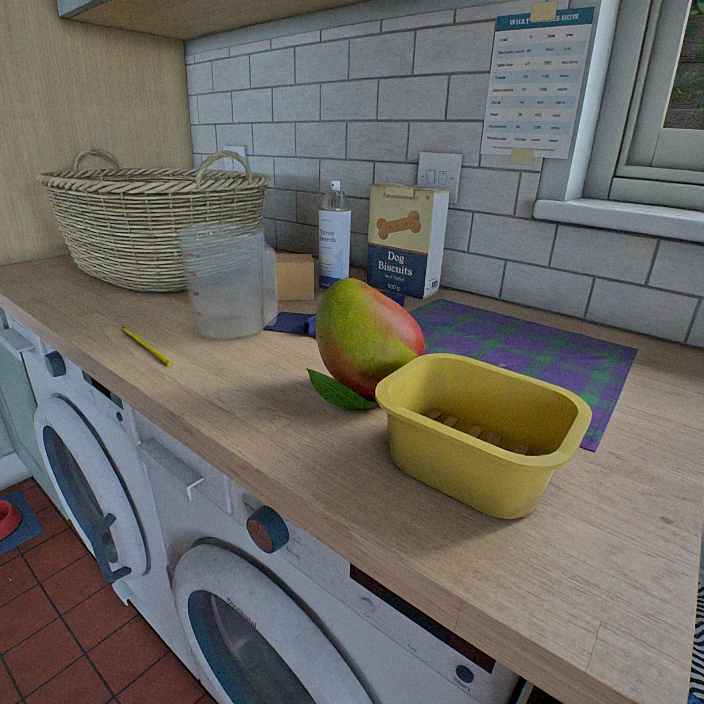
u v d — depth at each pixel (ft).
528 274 2.532
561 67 2.092
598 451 1.345
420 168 2.709
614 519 1.087
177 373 1.722
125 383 1.662
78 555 4.301
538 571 0.945
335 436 1.383
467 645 1.152
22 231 3.192
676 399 1.651
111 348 1.908
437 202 2.445
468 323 2.315
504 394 1.321
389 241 2.663
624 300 2.255
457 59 2.387
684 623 0.827
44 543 4.404
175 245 2.445
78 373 2.536
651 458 1.316
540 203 2.293
